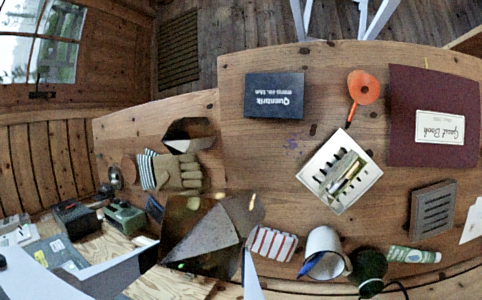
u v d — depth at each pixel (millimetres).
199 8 1220
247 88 305
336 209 264
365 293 213
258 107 304
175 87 1390
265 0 1053
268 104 297
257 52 305
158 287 322
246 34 1141
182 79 1345
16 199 387
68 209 499
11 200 352
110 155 595
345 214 295
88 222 491
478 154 178
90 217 504
